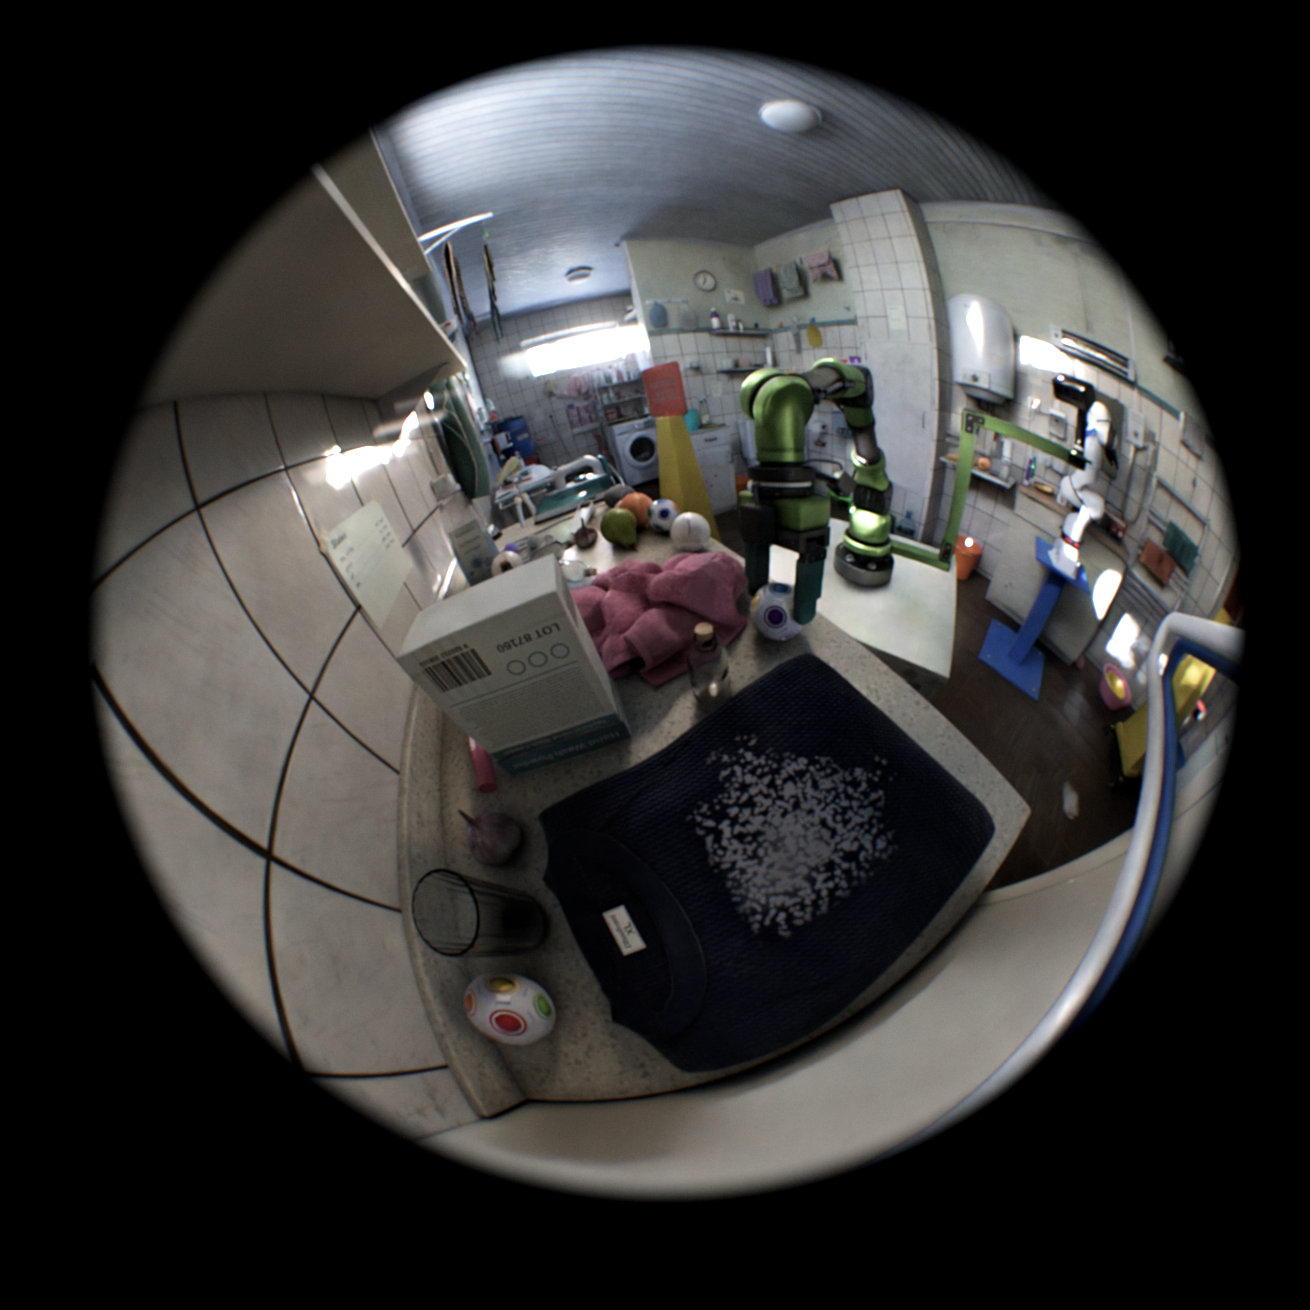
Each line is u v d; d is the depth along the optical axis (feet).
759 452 0.905
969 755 0.669
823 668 0.903
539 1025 0.262
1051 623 2.967
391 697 0.963
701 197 2.395
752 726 0.807
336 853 0.355
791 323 6.291
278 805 0.254
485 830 0.699
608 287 7.579
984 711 3.070
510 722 0.825
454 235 1.804
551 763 0.992
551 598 0.654
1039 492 2.543
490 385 9.277
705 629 0.884
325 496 0.747
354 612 0.881
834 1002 0.249
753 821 0.616
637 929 0.478
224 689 0.198
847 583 2.392
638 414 11.381
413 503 1.734
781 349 7.295
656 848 0.619
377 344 0.592
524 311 7.611
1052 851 1.097
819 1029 0.242
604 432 12.509
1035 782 1.934
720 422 8.508
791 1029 0.224
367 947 0.229
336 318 0.261
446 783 0.968
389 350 0.711
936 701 3.505
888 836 0.497
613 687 1.079
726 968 0.380
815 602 1.053
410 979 0.254
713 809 0.663
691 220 3.434
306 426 0.556
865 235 2.092
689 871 0.573
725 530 8.394
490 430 8.897
